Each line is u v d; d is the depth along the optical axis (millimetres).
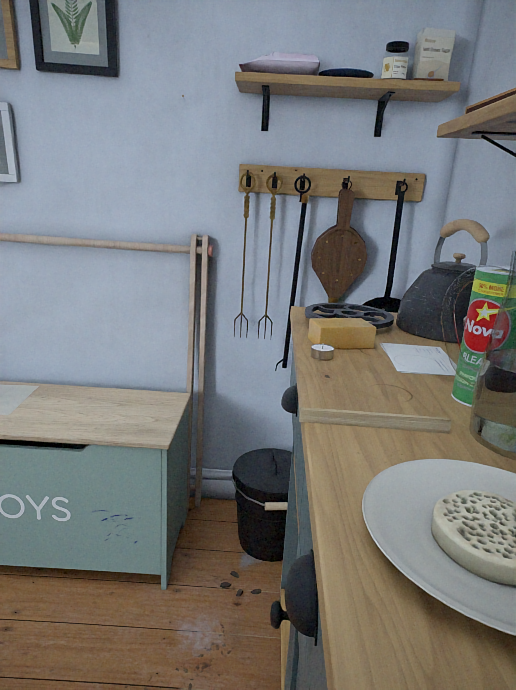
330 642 303
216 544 1629
